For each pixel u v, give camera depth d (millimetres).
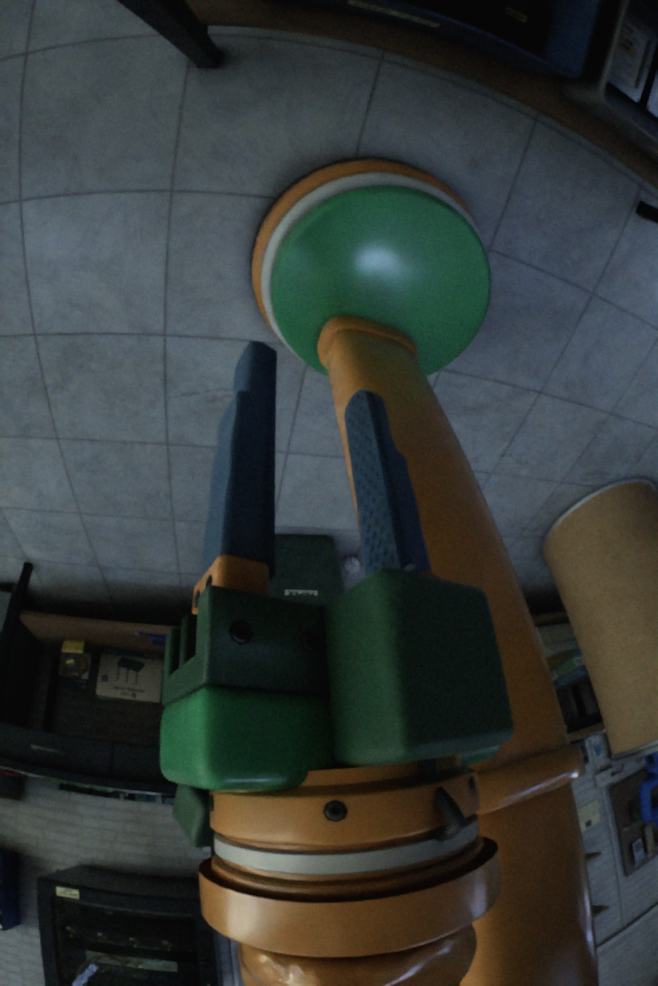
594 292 739
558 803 212
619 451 1149
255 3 230
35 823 1111
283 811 61
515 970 121
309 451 1063
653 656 921
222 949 947
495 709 70
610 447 1132
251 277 675
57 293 663
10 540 1226
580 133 350
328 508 1238
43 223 547
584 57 203
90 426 926
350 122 495
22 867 953
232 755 62
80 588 1485
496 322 810
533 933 140
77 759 952
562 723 263
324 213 482
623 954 839
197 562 1395
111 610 1633
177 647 98
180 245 642
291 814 60
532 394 965
